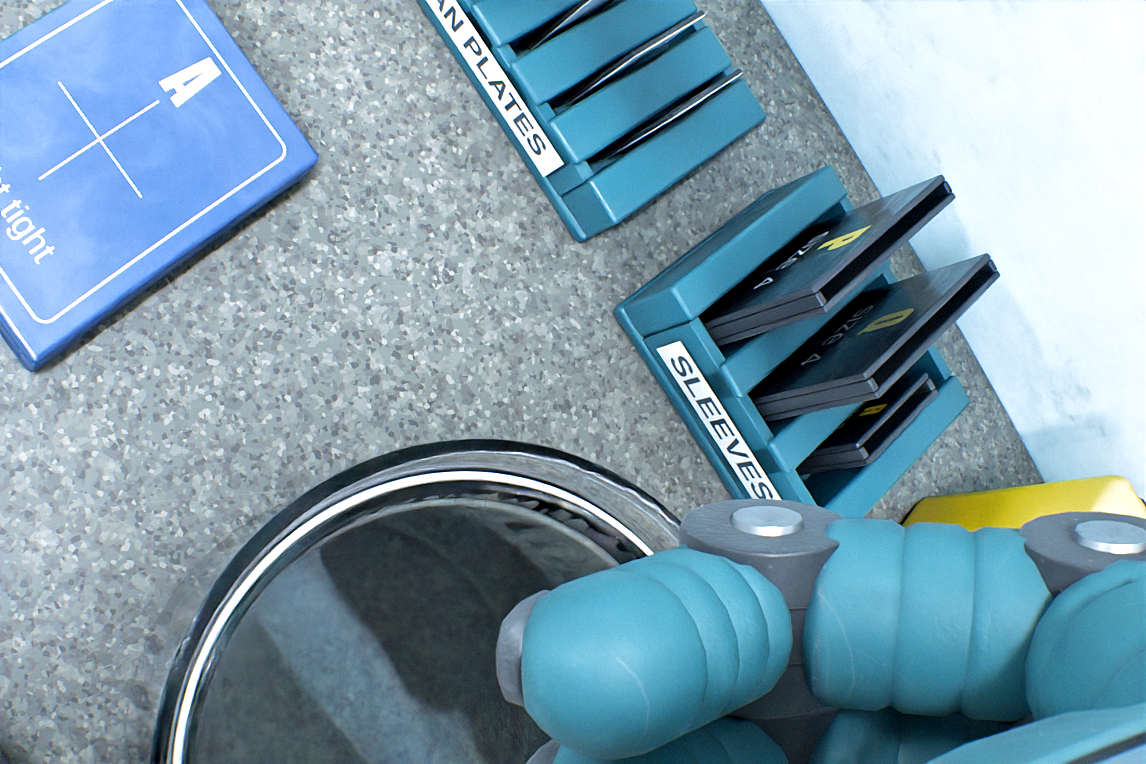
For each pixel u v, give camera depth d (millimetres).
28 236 282
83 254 288
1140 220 364
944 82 391
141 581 300
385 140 350
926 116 405
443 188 356
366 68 351
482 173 363
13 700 280
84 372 301
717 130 376
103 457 300
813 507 87
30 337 279
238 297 323
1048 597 74
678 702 71
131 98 298
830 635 77
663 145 366
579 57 357
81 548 294
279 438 323
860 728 85
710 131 375
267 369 324
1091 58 345
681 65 374
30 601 286
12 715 280
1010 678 75
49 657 286
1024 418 451
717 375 355
